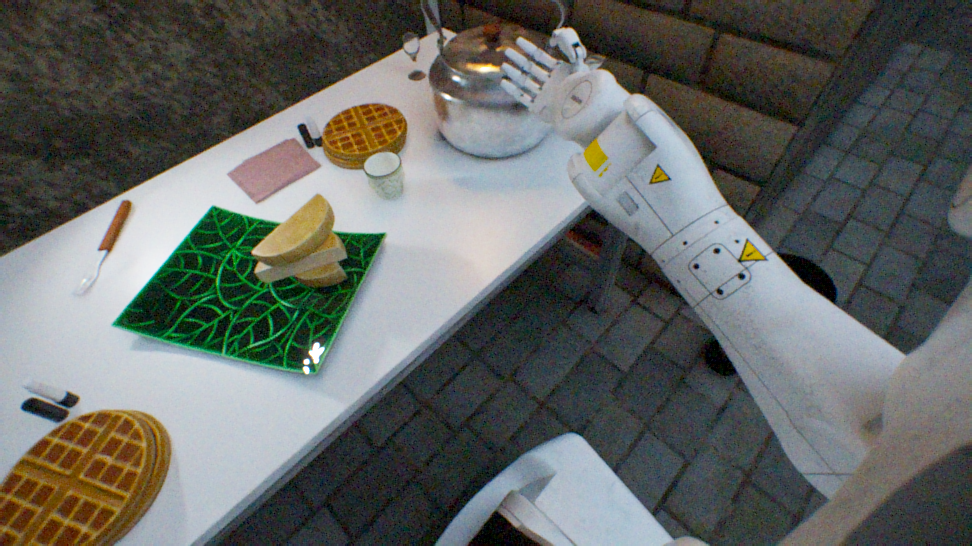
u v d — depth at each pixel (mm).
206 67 1051
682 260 370
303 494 1184
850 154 1826
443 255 721
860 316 1382
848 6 727
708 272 356
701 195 368
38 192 950
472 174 836
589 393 1294
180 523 508
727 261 349
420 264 713
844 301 1420
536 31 1214
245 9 1045
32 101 867
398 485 1179
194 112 1085
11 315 707
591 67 751
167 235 793
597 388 1301
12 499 499
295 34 1158
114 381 624
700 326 1402
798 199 1693
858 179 1735
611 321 1434
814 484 341
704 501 1108
